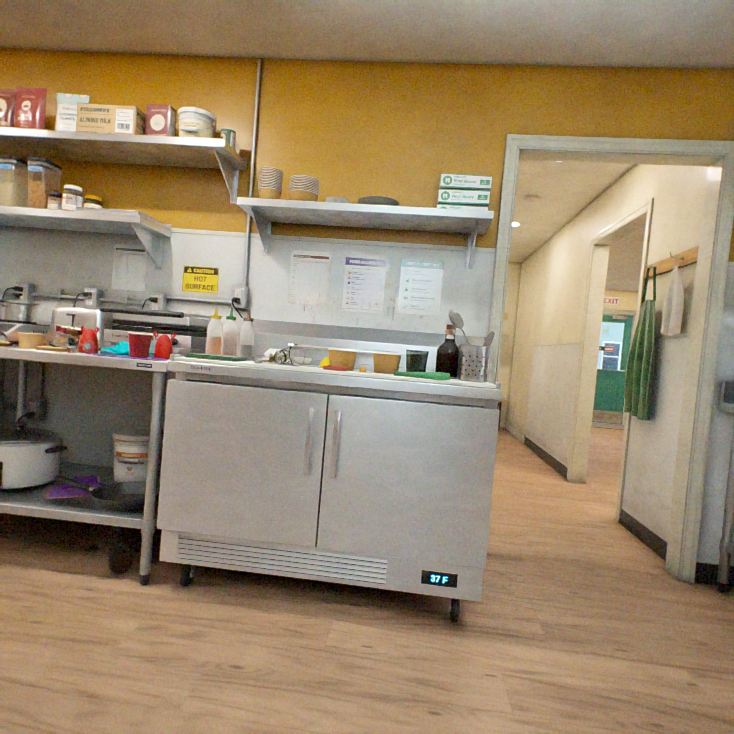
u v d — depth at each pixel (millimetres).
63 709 1320
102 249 2721
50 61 2720
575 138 2448
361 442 1793
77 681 1425
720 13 2041
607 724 1430
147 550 1968
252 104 2618
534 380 5940
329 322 2608
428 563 1823
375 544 1798
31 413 2705
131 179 2694
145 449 2427
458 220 2292
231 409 1838
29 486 2195
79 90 2708
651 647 1847
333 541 1813
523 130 2487
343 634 1754
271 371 1816
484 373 1850
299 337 2135
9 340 2219
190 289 2677
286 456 1822
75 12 2377
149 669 1496
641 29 2165
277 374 1814
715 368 2413
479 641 1783
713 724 1473
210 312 2671
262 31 2386
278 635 1717
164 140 2360
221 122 2637
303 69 2586
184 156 2505
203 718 1323
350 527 1806
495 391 1739
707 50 2272
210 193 2653
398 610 1946
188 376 1915
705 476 2446
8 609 1752
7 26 2543
